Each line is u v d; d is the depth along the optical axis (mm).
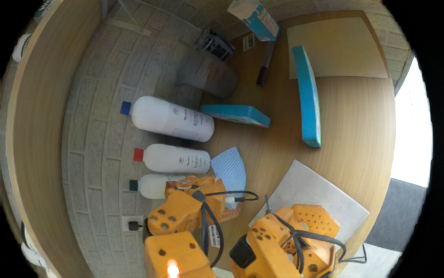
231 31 389
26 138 65
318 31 163
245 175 276
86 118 263
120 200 364
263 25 220
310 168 179
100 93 276
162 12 306
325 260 72
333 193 134
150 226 74
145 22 288
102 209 319
